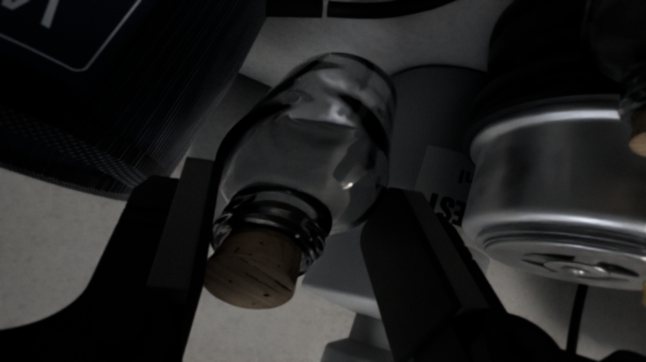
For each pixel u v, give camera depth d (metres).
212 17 0.137
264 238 0.065
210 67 0.142
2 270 0.225
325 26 0.218
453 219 0.184
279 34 0.235
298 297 0.282
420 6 0.172
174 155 0.142
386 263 0.086
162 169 0.136
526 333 0.058
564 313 0.369
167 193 0.072
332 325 0.286
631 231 0.107
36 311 0.226
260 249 0.062
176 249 0.057
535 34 0.156
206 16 0.135
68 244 0.239
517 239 0.126
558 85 0.129
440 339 0.066
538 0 0.158
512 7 0.168
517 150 0.133
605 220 0.108
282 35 0.235
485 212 0.132
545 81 0.134
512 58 0.172
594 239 0.112
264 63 0.270
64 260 0.237
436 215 0.091
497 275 0.352
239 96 0.303
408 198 0.087
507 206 0.124
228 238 0.067
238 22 0.150
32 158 0.180
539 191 0.119
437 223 0.081
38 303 0.227
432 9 0.187
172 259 0.055
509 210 0.123
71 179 0.181
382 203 0.094
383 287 0.085
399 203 0.086
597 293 0.391
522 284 0.360
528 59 0.160
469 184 0.193
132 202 0.068
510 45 0.166
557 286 0.374
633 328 0.398
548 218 0.115
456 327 0.064
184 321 0.057
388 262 0.085
